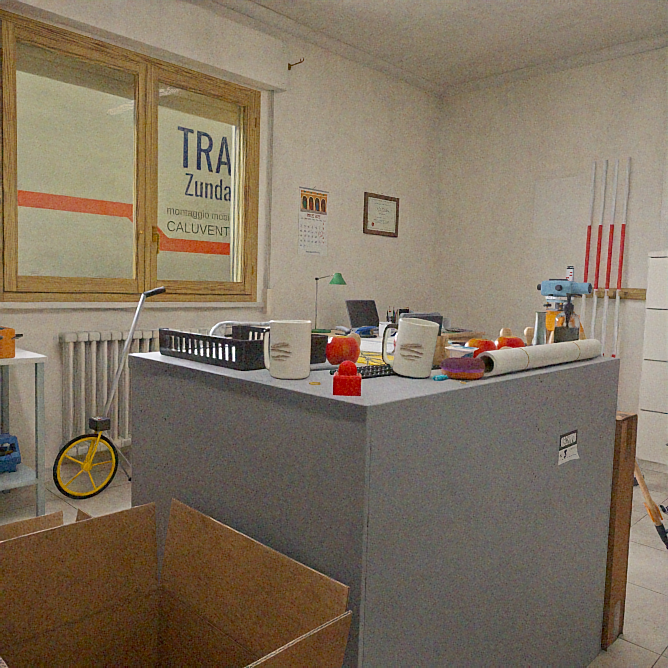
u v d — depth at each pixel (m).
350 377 1.008
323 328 4.489
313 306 4.398
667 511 2.802
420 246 5.271
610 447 1.716
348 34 4.188
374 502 0.966
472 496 1.185
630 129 4.247
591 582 1.689
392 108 4.864
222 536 1.145
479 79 4.988
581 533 1.608
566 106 4.559
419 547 1.067
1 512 2.695
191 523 1.219
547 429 1.408
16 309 2.956
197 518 1.207
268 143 3.991
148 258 3.418
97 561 1.180
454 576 1.159
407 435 1.016
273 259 4.096
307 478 1.036
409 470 1.028
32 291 2.998
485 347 1.376
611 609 1.797
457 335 4.393
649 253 3.599
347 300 4.338
